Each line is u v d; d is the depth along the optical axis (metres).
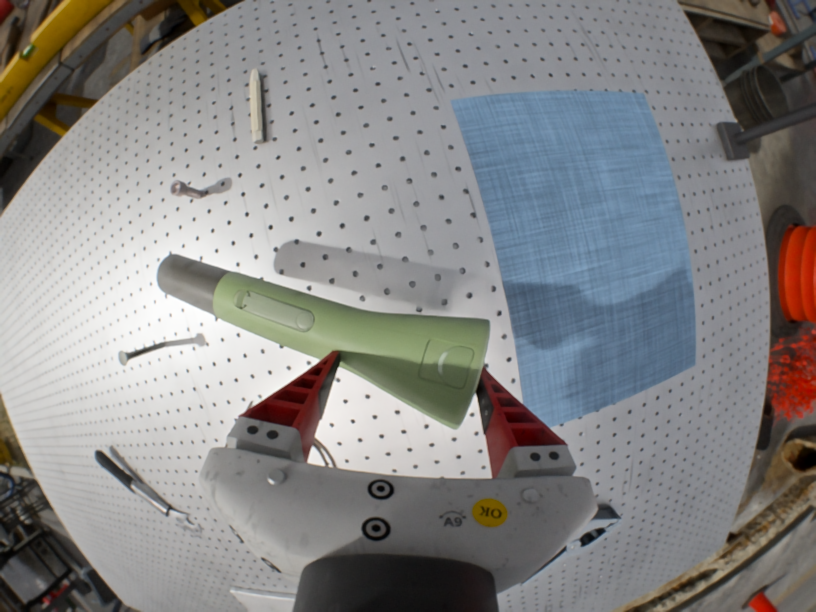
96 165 0.311
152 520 0.390
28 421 0.402
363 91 0.289
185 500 0.370
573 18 0.257
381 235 0.307
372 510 0.075
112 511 0.403
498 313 0.322
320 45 0.282
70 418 0.377
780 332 0.953
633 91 0.270
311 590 0.050
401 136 0.294
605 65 0.264
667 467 0.324
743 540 1.442
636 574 0.356
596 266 0.297
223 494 0.072
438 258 0.307
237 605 0.411
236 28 0.279
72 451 0.391
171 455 0.359
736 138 0.242
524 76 0.276
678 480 0.326
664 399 0.312
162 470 0.366
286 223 0.310
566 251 0.298
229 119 0.298
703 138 0.264
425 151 0.298
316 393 0.134
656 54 0.252
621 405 0.316
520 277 0.304
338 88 0.289
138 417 0.356
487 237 0.302
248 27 0.279
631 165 0.280
